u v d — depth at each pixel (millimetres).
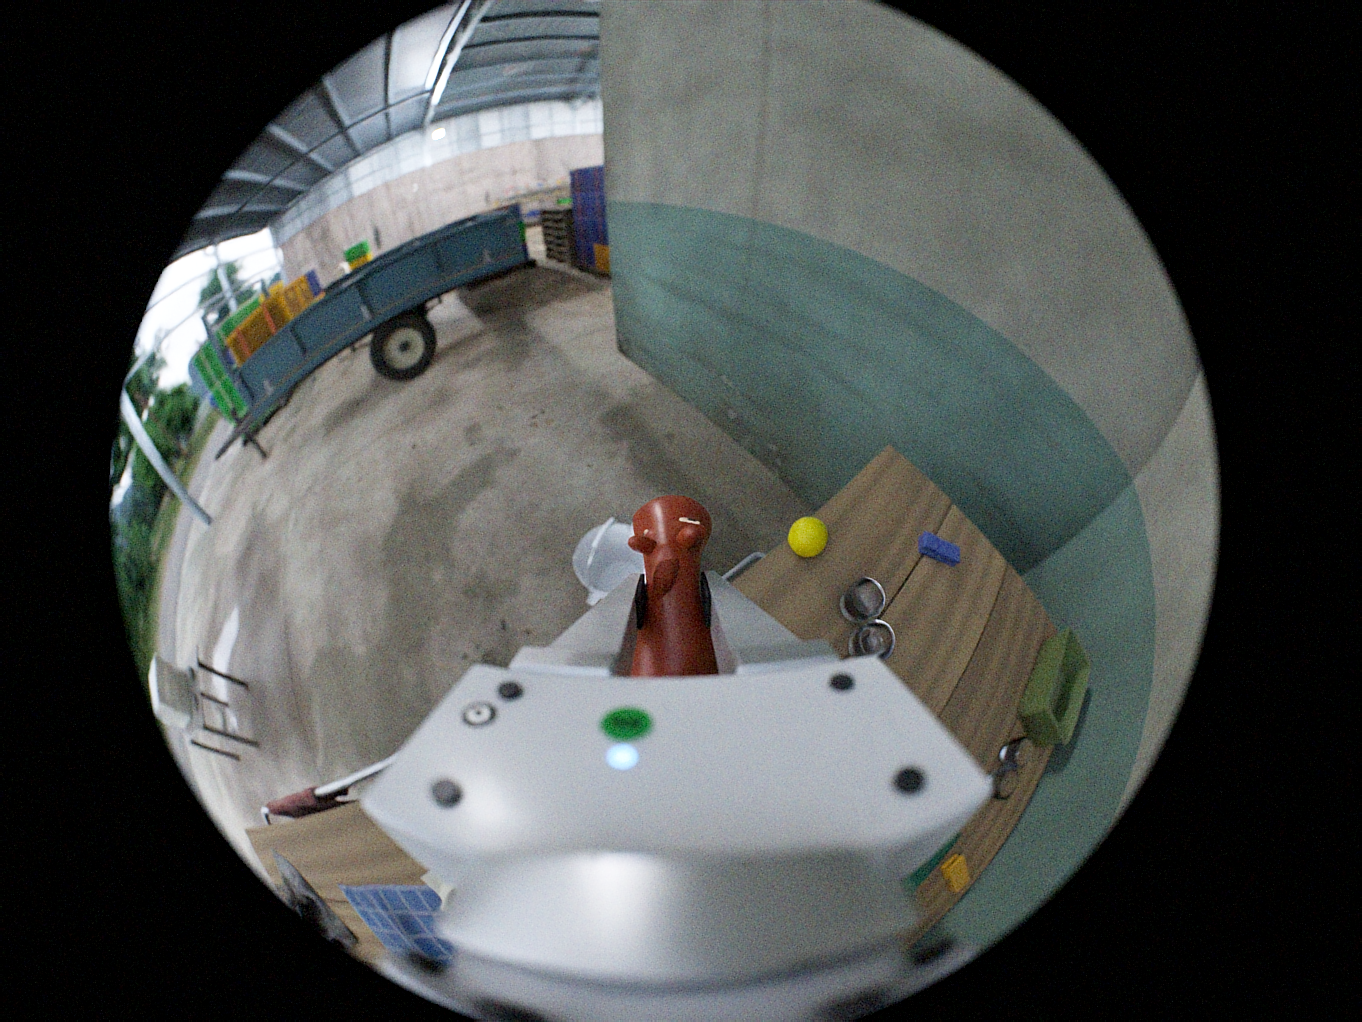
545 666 83
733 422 1598
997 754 197
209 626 738
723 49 315
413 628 1093
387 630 1073
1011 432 562
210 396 1937
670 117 692
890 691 58
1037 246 242
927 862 134
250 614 939
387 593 1168
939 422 756
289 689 787
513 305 2824
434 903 107
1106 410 268
